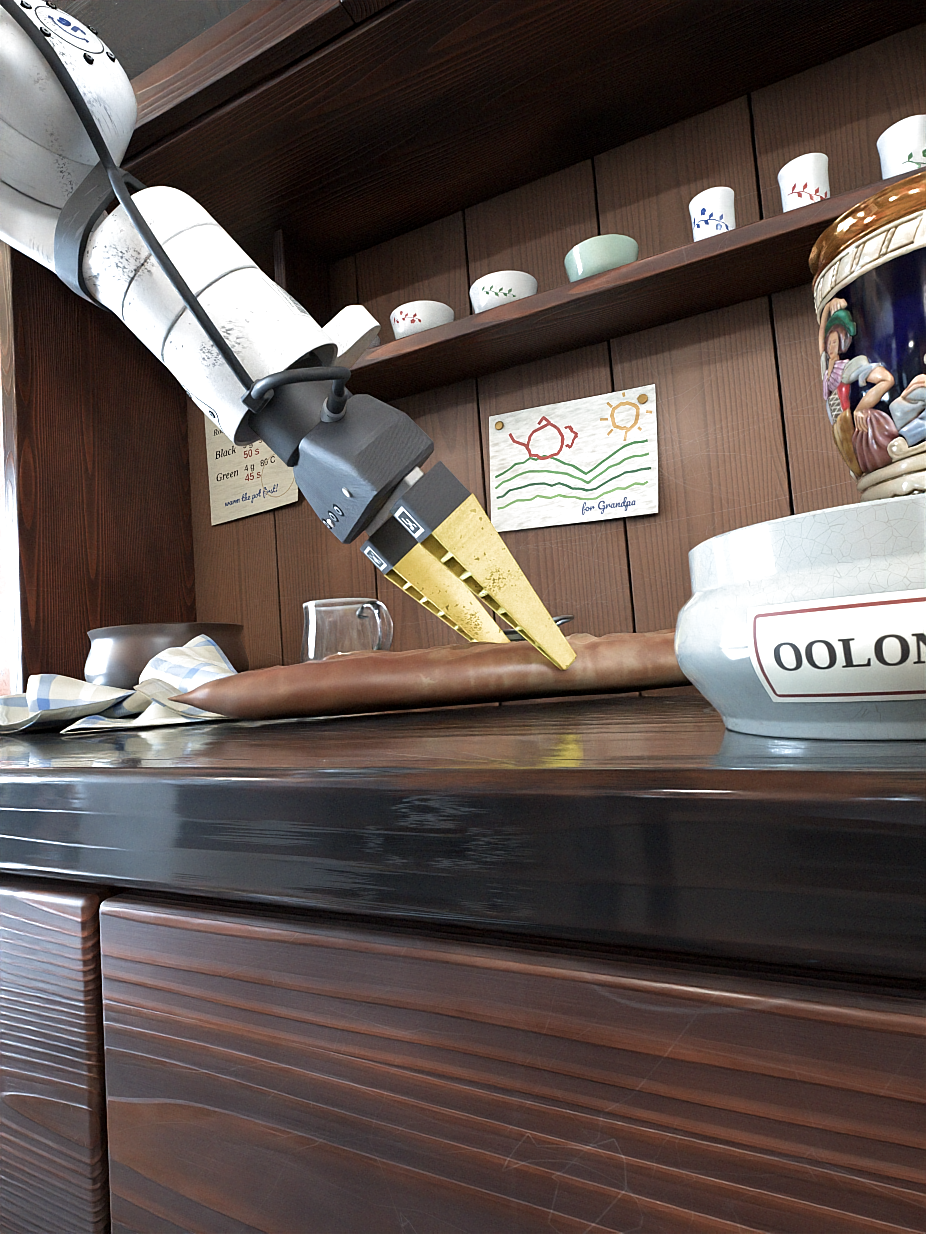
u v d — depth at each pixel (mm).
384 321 732
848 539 146
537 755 163
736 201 575
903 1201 112
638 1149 131
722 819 124
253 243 720
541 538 646
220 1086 180
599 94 562
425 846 152
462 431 687
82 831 204
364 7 479
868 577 141
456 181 650
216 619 832
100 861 200
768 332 562
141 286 322
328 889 163
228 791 178
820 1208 117
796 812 119
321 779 166
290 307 337
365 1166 159
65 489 709
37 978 215
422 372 660
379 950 159
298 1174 168
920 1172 111
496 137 600
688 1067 128
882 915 113
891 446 313
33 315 696
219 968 181
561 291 553
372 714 383
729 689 169
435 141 599
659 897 129
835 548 147
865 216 314
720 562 172
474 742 202
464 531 329
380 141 595
